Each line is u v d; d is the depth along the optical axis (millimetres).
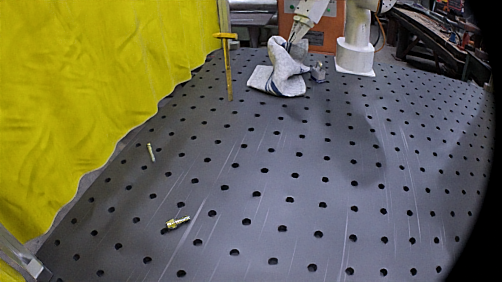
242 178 393
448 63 1528
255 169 406
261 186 374
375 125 460
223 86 663
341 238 275
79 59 368
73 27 345
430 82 599
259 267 263
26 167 287
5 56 227
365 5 528
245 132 491
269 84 600
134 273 264
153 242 305
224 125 517
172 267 272
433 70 2714
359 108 518
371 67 661
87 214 346
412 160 359
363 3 530
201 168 420
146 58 545
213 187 383
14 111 257
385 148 400
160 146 479
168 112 581
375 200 312
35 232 292
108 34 420
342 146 424
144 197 375
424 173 327
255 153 438
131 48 475
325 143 437
